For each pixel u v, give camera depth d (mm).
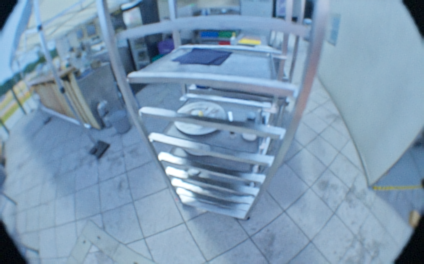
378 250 502
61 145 1866
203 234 1056
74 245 798
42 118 2674
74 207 1123
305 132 1863
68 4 1767
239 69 459
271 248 908
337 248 740
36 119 2692
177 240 1015
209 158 755
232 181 963
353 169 1315
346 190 1148
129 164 1619
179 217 1175
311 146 1673
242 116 755
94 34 3580
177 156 753
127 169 1565
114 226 1055
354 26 1406
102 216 1115
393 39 650
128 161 1652
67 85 1584
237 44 2121
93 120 1942
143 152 1755
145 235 1029
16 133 2257
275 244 929
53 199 1127
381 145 1006
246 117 747
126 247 919
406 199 698
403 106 677
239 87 365
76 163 1599
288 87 329
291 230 995
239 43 2110
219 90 1027
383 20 707
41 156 1649
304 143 1721
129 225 1085
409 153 1167
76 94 1647
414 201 586
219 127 477
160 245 972
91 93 1800
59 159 1632
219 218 1159
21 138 2056
